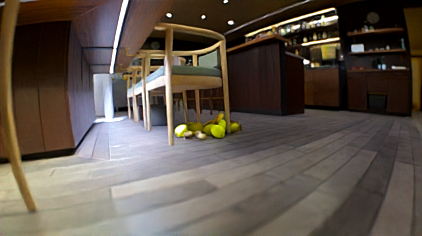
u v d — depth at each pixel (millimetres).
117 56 1378
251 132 1233
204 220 333
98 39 958
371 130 1141
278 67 2157
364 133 1050
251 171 575
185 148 875
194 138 1093
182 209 372
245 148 847
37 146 614
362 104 2678
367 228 241
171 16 3856
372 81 2449
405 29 1884
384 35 2277
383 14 2149
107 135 1249
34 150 605
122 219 320
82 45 994
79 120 930
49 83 619
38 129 612
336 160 610
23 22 453
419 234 169
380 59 2477
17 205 275
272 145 880
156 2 647
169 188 469
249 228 303
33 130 596
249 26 4692
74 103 811
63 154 735
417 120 1681
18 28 457
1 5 261
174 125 1668
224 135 1158
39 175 474
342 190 395
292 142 919
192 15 3901
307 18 3504
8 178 398
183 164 656
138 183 493
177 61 989
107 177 521
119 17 716
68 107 691
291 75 2295
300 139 977
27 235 198
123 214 337
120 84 4394
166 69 868
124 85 4461
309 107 3566
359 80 2653
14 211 249
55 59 615
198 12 3755
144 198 411
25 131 571
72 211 317
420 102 4210
